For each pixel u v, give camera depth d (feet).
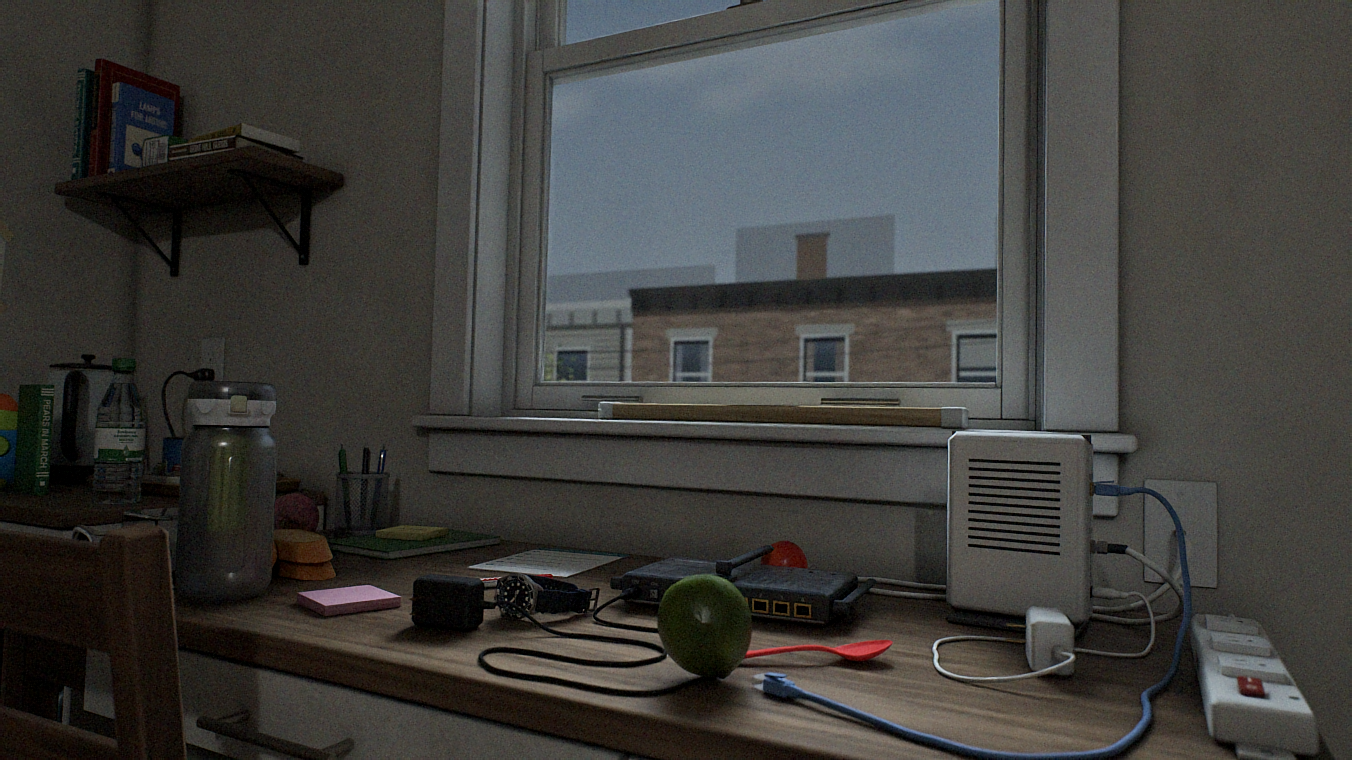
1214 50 3.210
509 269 5.029
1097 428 3.278
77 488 5.004
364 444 5.164
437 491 4.876
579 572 3.611
